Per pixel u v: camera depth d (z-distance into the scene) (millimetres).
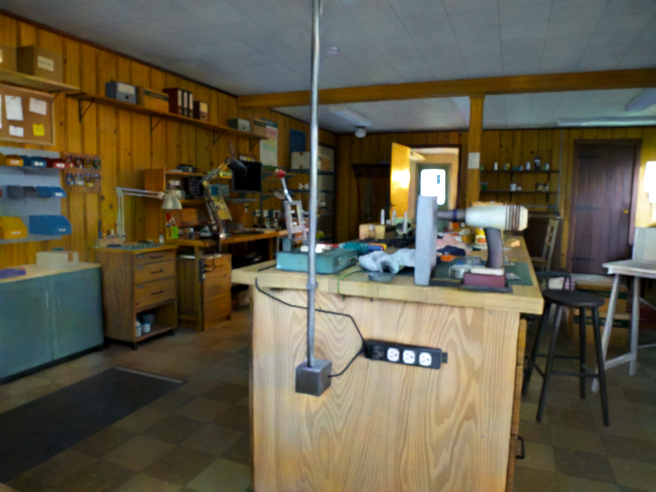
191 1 2680
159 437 2096
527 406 2485
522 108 5626
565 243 7085
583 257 7009
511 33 3093
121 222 3815
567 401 2549
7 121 2865
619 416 2366
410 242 2303
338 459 1405
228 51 3631
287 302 1421
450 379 1250
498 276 1178
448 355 1246
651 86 3871
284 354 1443
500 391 1202
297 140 6820
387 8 2742
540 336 2542
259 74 4320
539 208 7183
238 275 1421
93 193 3534
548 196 7120
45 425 2156
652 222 6609
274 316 1444
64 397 2464
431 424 1282
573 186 6955
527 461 1951
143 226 4050
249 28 3118
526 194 7236
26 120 2982
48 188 3018
